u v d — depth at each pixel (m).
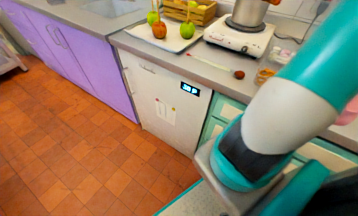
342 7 0.162
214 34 0.631
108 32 0.724
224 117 0.625
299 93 0.181
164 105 0.846
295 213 0.235
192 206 0.902
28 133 1.319
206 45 0.683
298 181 0.267
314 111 0.176
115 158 1.210
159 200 1.033
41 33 1.202
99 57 0.911
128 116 1.323
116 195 1.041
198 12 0.779
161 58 0.595
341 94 0.168
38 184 1.063
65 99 1.599
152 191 1.068
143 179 1.117
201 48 0.663
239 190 0.311
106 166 1.166
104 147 1.267
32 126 1.367
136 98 0.995
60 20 0.847
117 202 1.014
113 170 1.149
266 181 0.284
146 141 1.321
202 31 0.734
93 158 1.202
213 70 0.557
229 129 0.274
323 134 0.421
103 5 1.063
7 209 0.962
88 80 1.300
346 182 0.231
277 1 0.423
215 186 0.331
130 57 0.728
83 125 1.399
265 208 0.244
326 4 0.636
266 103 0.210
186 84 0.625
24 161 1.162
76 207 0.986
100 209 0.985
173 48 0.643
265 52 0.666
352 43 0.151
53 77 1.823
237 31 0.630
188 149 1.064
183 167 1.188
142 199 1.033
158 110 0.928
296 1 0.719
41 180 1.081
